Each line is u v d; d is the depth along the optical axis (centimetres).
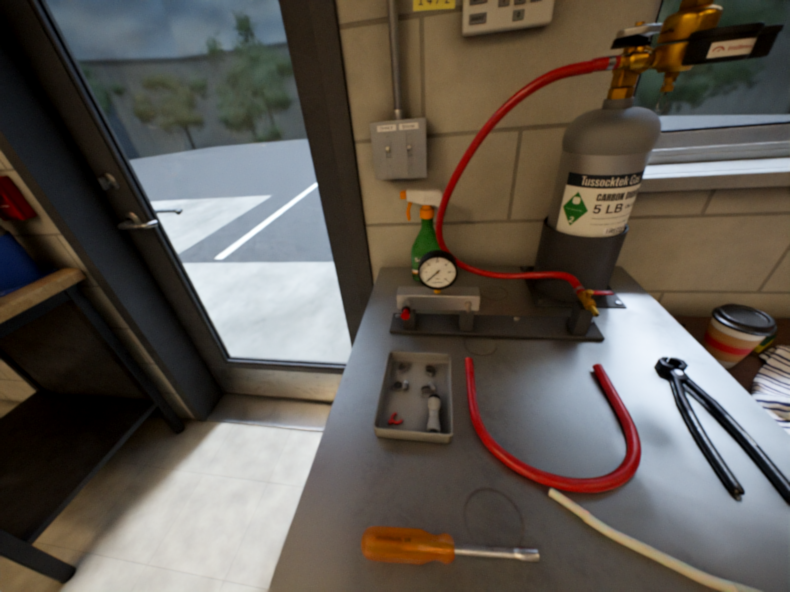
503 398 45.9
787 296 73.8
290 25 71.7
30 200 93.2
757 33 29.2
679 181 61.4
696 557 29.3
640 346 52.0
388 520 34.1
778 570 28.0
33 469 112.6
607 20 52.4
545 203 70.5
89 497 126.6
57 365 132.2
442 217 57.9
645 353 50.6
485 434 40.0
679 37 34.6
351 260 105.3
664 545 30.2
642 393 44.5
